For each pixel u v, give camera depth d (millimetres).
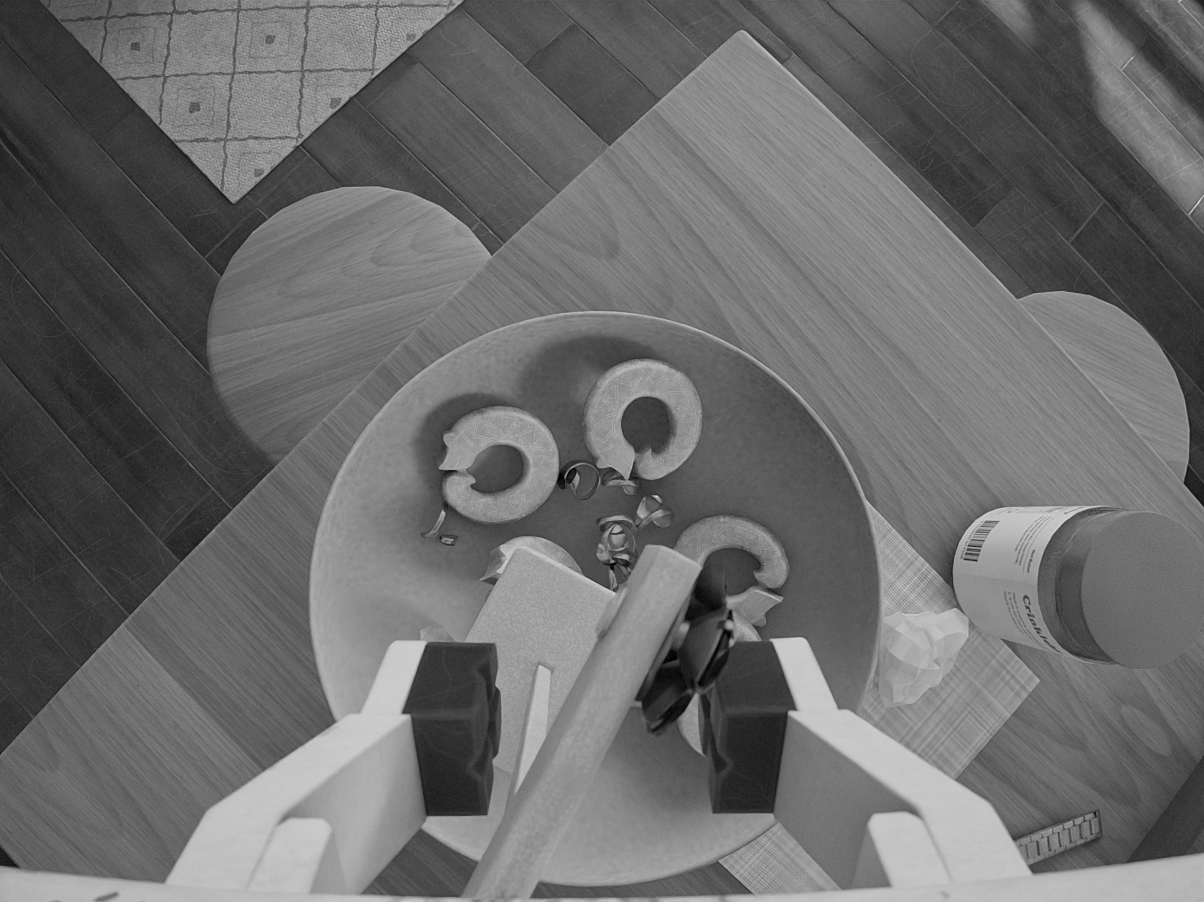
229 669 396
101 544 1120
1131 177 1273
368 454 343
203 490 1136
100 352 1140
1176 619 312
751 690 88
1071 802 421
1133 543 313
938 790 71
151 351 1145
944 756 416
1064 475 434
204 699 394
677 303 426
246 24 1185
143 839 387
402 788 84
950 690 419
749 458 378
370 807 80
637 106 1221
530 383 369
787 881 406
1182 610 313
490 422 354
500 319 419
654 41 1231
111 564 1119
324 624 334
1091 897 51
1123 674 428
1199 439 1248
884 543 422
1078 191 1264
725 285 428
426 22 1204
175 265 1157
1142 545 313
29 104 1158
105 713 390
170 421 1140
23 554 1110
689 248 428
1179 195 1278
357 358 714
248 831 65
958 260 438
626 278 425
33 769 385
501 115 1206
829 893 54
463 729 85
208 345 704
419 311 720
